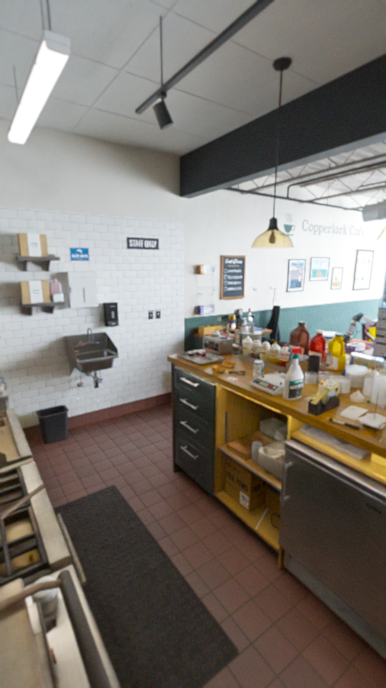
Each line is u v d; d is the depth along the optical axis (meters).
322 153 2.376
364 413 1.597
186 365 2.423
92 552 2.077
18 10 1.621
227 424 2.346
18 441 1.604
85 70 2.117
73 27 1.736
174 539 2.182
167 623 1.663
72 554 1.280
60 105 2.575
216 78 2.211
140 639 1.588
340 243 5.816
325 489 1.548
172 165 3.748
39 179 3.035
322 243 5.534
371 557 1.400
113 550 2.092
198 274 4.206
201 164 3.470
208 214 4.147
